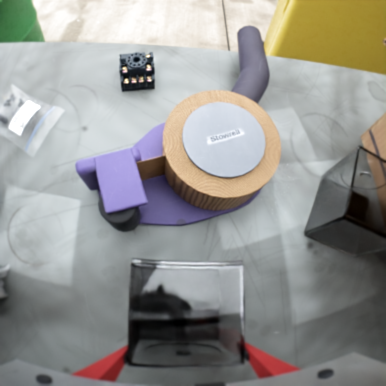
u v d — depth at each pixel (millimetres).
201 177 220
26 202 231
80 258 211
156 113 312
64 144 275
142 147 281
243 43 339
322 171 293
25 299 175
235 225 250
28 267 195
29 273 191
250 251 235
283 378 58
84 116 298
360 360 54
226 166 224
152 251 226
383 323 185
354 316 194
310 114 339
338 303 204
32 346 148
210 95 269
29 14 1168
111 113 305
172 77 345
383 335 175
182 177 218
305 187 280
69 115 296
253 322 194
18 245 204
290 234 248
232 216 255
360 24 710
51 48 353
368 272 223
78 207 239
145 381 150
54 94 310
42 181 247
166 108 318
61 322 171
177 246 232
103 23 1734
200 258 228
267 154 239
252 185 220
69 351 155
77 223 230
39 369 55
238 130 243
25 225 218
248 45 331
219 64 368
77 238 222
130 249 225
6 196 230
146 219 239
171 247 231
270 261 231
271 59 388
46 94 308
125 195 197
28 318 165
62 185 249
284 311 201
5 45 349
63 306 181
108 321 181
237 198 220
